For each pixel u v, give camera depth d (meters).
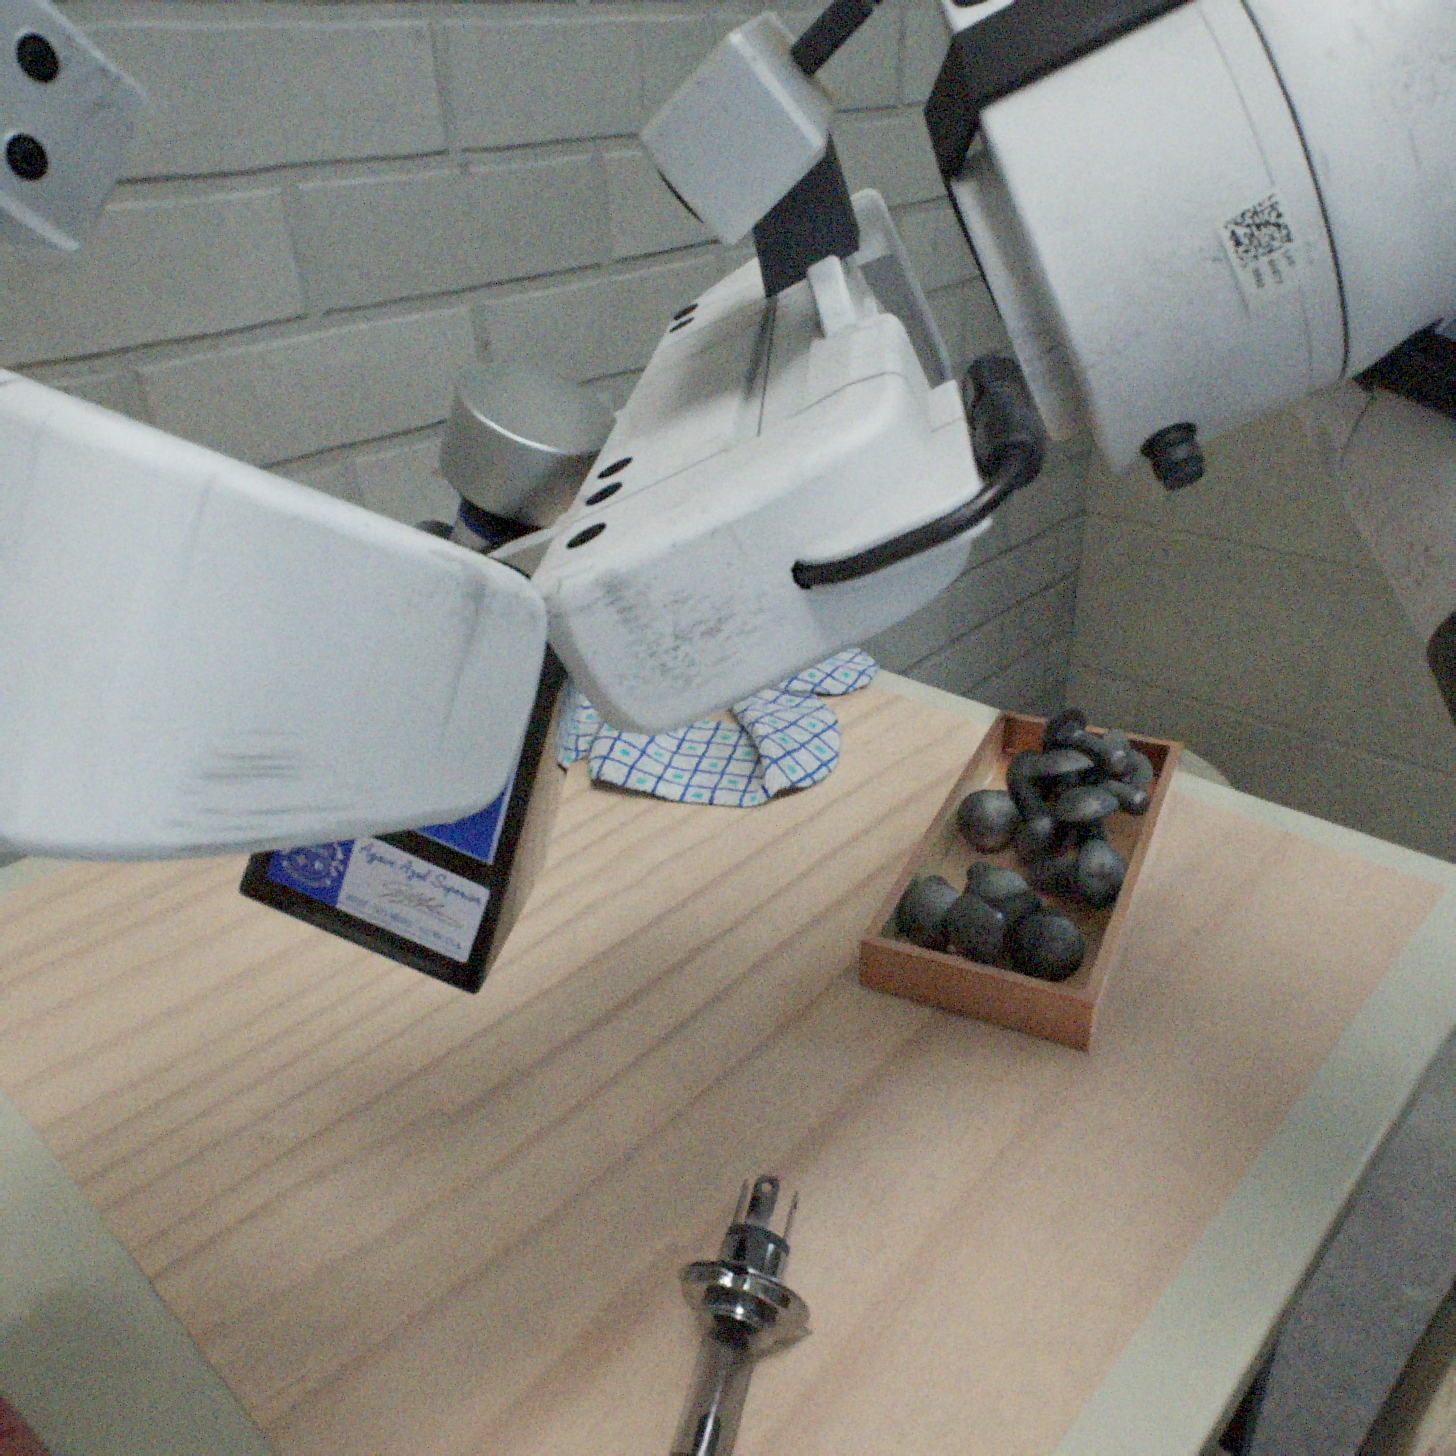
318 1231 0.437
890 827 0.644
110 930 0.596
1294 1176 0.442
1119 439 0.246
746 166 0.218
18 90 0.152
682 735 0.734
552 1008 0.532
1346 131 0.210
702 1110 0.478
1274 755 1.416
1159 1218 0.427
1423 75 0.208
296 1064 0.510
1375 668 1.300
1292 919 0.565
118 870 0.640
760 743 0.687
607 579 0.203
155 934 0.591
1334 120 0.210
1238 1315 0.396
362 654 0.155
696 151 0.218
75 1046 0.526
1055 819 0.575
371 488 0.753
